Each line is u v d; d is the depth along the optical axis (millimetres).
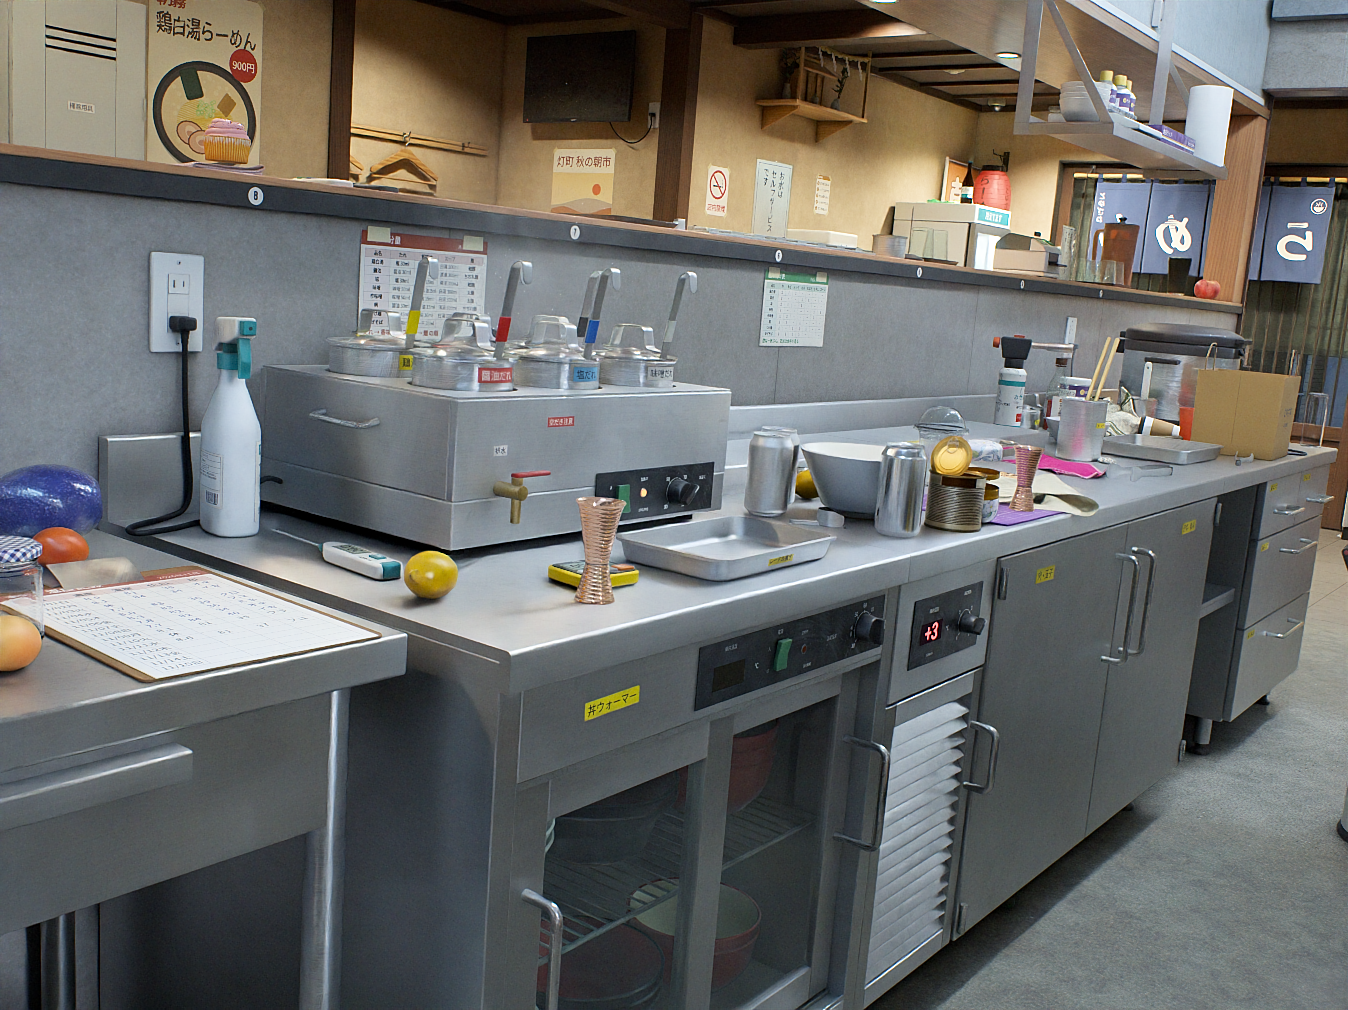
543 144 6892
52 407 1503
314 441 1609
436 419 1471
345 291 1802
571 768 1269
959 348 3336
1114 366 4257
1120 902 2570
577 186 6772
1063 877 2665
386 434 1525
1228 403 3388
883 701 1778
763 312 2610
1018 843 2279
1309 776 3383
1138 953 2368
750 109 6738
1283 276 7625
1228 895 2638
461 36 6753
